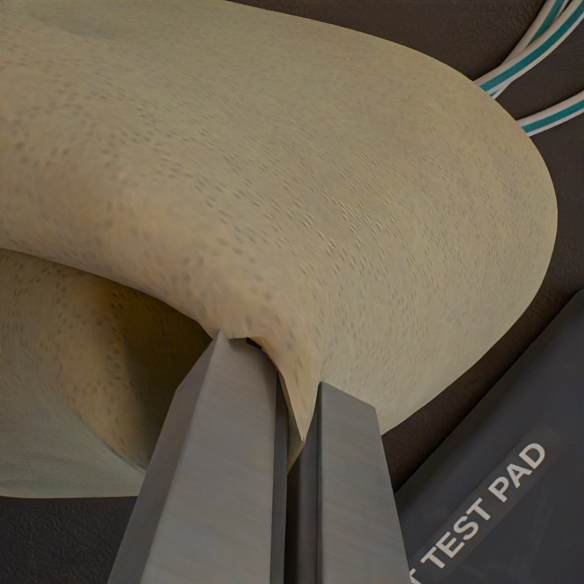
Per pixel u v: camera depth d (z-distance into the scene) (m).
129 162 0.146
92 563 0.338
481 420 0.330
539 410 0.329
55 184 0.146
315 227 0.156
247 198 0.148
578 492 0.336
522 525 0.335
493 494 0.332
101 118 0.153
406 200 0.203
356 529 0.122
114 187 0.143
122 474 0.187
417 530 0.331
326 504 0.123
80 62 0.168
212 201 0.143
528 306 0.340
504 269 0.253
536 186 0.282
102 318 0.159
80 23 0.191
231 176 0.152
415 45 0.321
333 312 0.145
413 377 0.198
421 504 0.330
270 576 0.112
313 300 0.138
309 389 0.130
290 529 0.121
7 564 0.334
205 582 0.106
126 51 0.183
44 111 0.153
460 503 0.331
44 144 0.149
